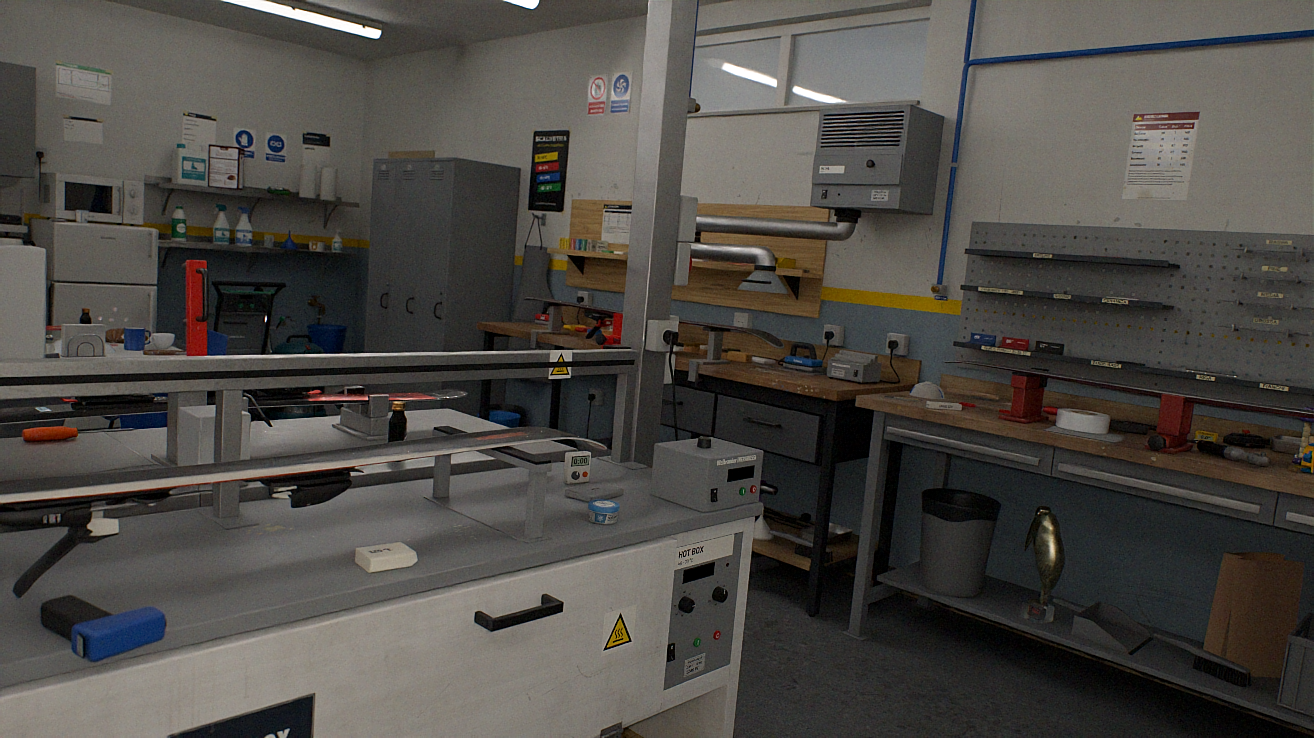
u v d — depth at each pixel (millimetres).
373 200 6027
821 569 3592
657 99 2498
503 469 2309
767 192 4422
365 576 1516
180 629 1272
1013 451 3011
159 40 5978
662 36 2480
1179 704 3119
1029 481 3585
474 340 5659
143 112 5971
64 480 1349
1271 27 3002
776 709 2837
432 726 1585
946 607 3837
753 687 2971
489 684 1663
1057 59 3473
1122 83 3318
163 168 6102
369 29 5669
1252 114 3045
